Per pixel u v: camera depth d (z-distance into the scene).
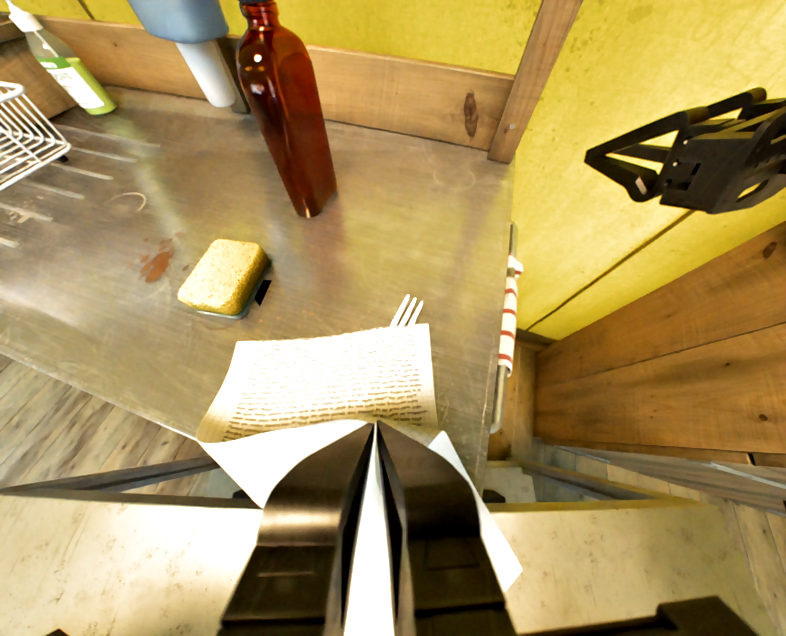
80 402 0.978
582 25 0.329
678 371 0.516
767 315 0.398
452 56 0.400
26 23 0.354
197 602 0.270
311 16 0.405
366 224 0.331
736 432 0.395
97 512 0.305
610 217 0.555
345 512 0.058
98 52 0.477
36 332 0.237
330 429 0.133
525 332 1.143
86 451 0.894
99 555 0.284
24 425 0.924
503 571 0.164
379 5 0.371
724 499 0.896
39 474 0.849
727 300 0.462
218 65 0.326
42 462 0.868
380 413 0.204
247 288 0.252
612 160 0.180
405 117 0.429
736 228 0.487
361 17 0.389
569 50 0.354
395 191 0.369
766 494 0.539
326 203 0.350
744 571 0.299
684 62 0.327
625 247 0.609
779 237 0.408
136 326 0.246
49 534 0.291
